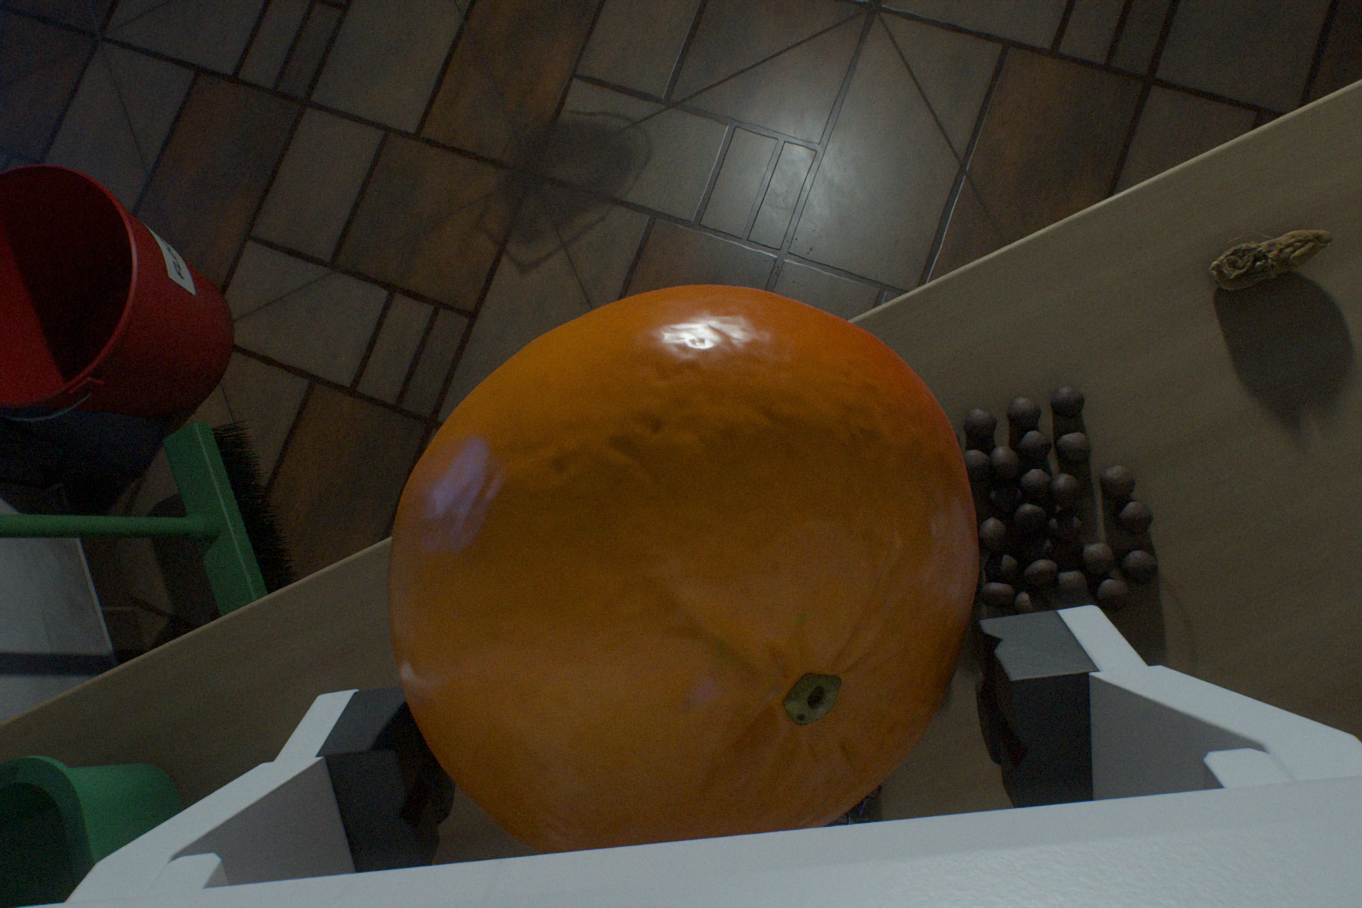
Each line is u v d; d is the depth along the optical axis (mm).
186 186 1451
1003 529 383
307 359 1380
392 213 1398
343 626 420
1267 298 390
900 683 108
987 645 121
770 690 100
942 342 405
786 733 105
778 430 96
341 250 1400
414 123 1416
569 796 102
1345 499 375
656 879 76
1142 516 377
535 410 100
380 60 1440
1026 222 1273
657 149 1359
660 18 1390
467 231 1378
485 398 107
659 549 93
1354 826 70
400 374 1358
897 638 106
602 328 106
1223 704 99
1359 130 396
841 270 1296
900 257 1288
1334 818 71
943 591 108
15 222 1245
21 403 1126
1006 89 1305
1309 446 379
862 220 1303
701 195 1339
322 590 424
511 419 101
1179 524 381
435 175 1398
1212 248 396
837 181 1316
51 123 1501
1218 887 67
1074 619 120
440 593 100
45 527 1004
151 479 1384
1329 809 72
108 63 1504
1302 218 393
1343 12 1261
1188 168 402
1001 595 374
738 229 1324
